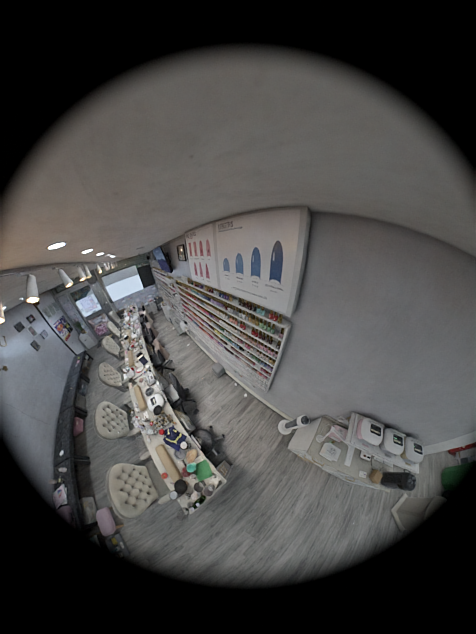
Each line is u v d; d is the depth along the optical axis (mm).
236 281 791
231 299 977
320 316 587
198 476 499
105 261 1313
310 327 660
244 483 730
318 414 942
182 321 2660
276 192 253
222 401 1785
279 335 779
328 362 656
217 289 1050
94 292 2207
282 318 719
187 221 564
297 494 540
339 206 248
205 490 387
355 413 596
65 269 430
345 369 579
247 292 769
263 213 447
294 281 524
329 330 578
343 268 408
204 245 844
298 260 463
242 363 1378
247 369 1427
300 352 794
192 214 445
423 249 140
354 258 356
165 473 447
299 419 929
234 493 614
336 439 647
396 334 314
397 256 226
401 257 215
